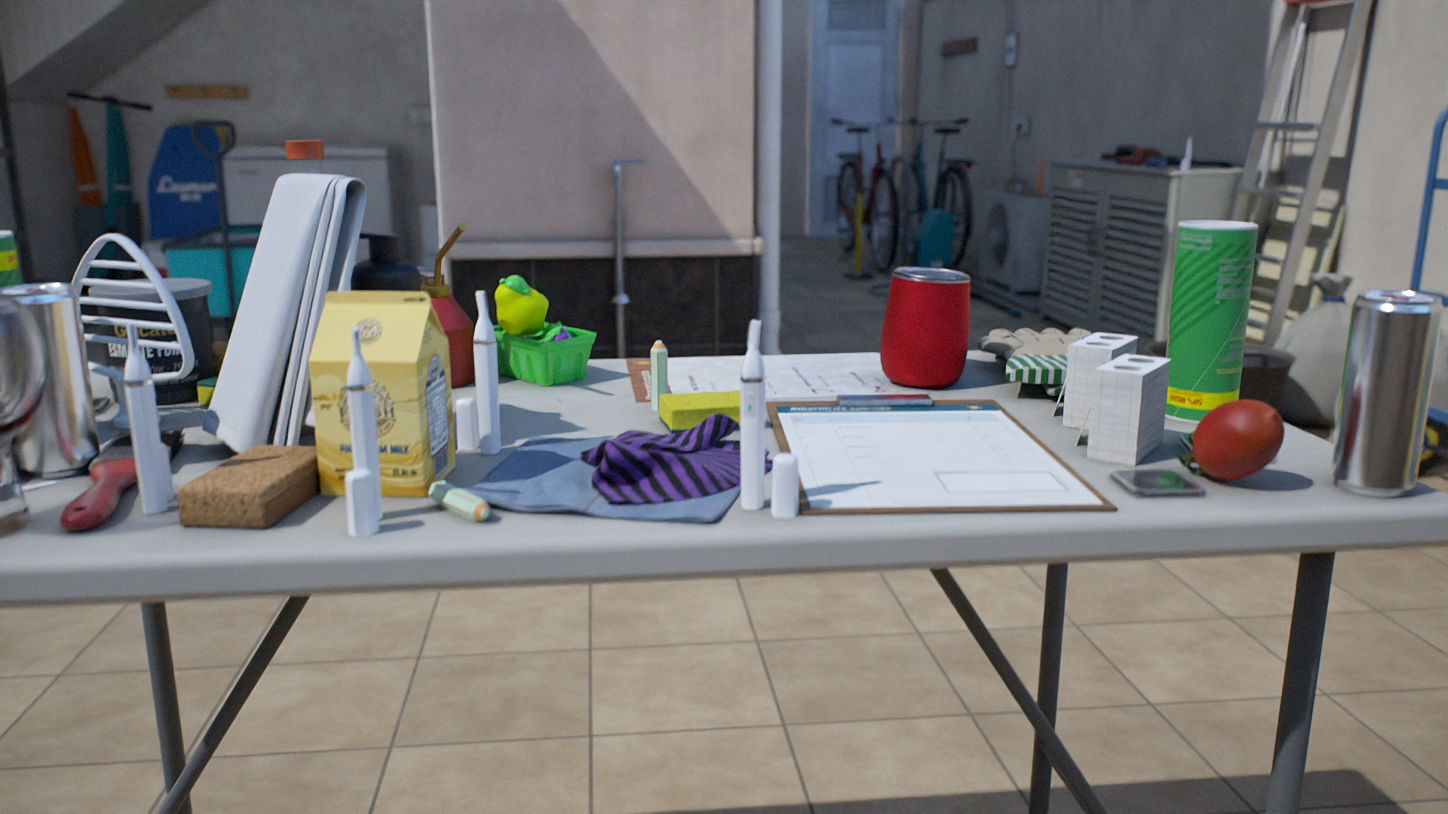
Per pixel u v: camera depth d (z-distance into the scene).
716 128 3.699
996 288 6.781
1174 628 2.354
